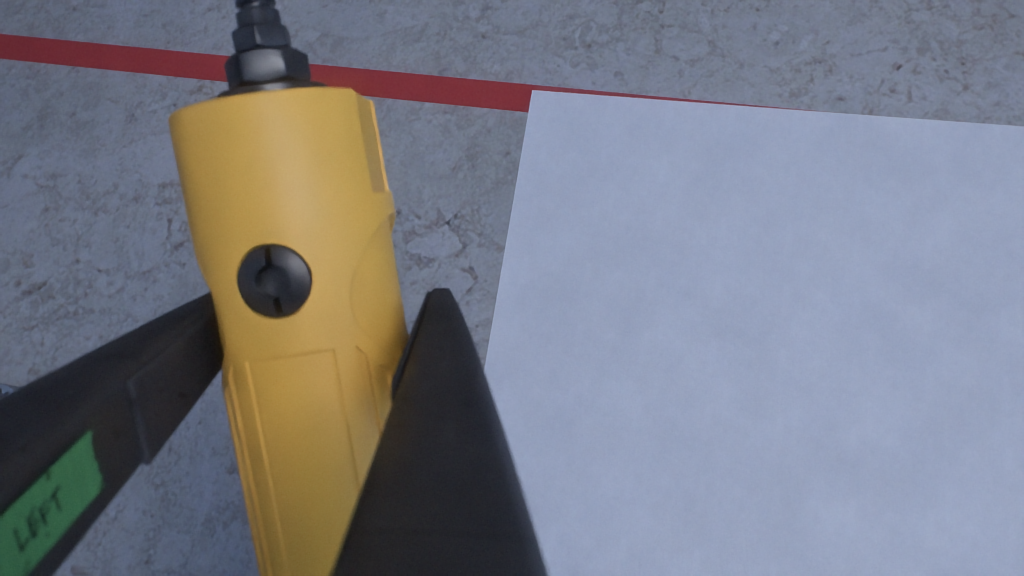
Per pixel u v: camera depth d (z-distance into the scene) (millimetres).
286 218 132
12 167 409
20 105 421
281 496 140
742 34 382
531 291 352
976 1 373
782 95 369
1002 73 359
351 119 138
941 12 373
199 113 131
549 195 366
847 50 373
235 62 141
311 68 406
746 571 304
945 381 318
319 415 137
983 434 310
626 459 323
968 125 353
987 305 326
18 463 95
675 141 368
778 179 355
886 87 364
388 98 395
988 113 354
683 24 388
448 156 380
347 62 405
